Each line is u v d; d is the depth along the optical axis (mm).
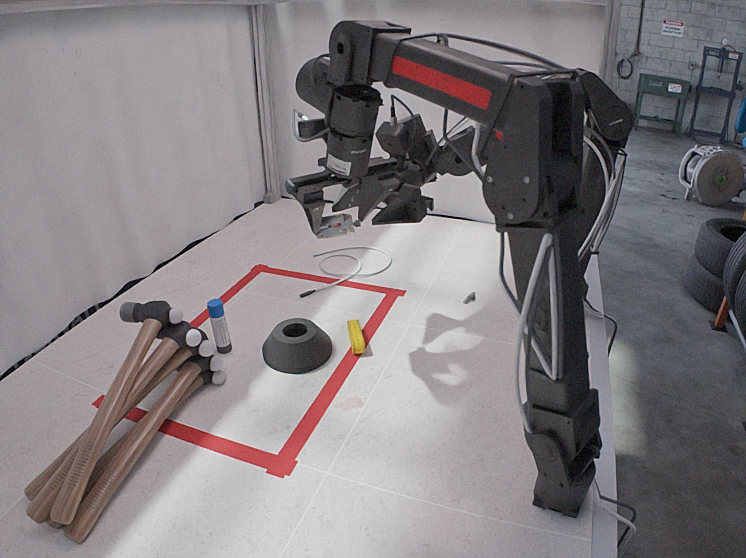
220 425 623
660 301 2460
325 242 1150
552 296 392
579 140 399
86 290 868
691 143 6495
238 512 504
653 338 2159
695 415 1693
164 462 561
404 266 1038
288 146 1361
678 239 3223
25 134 672
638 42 6819
